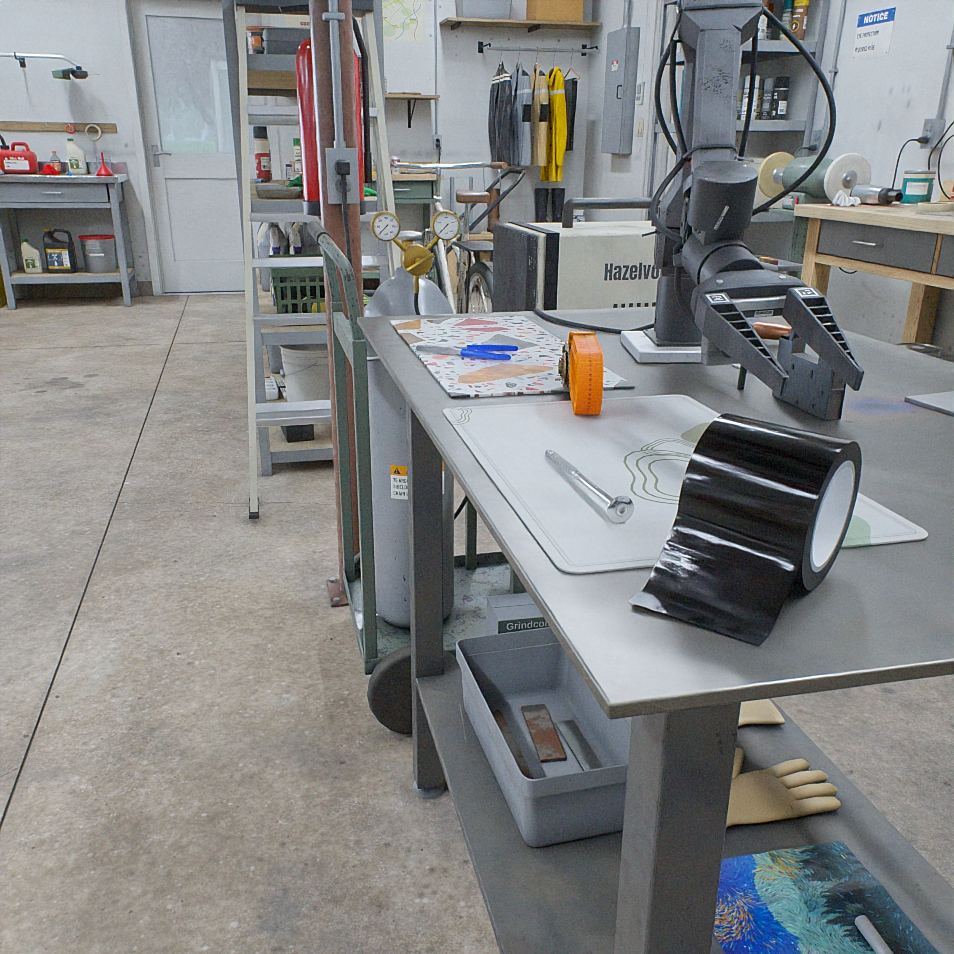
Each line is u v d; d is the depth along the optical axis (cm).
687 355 115.1
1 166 634.9
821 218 337.5
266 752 179.0
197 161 691.4
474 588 216.1
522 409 94.3
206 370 477.6
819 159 104.8
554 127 684.7
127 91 656.1
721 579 54.1
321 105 197.5
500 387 102.2
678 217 113.5
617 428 88.1
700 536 55.7
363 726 187.0
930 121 364.4
